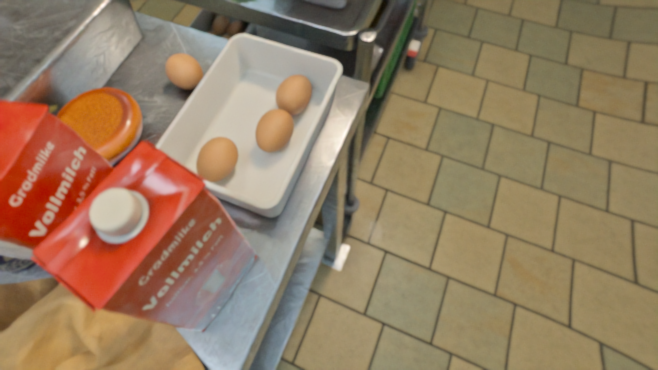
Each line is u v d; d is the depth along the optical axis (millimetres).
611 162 1369
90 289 211
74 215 233
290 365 1098
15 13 465
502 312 1142
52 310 339
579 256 1213
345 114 491
